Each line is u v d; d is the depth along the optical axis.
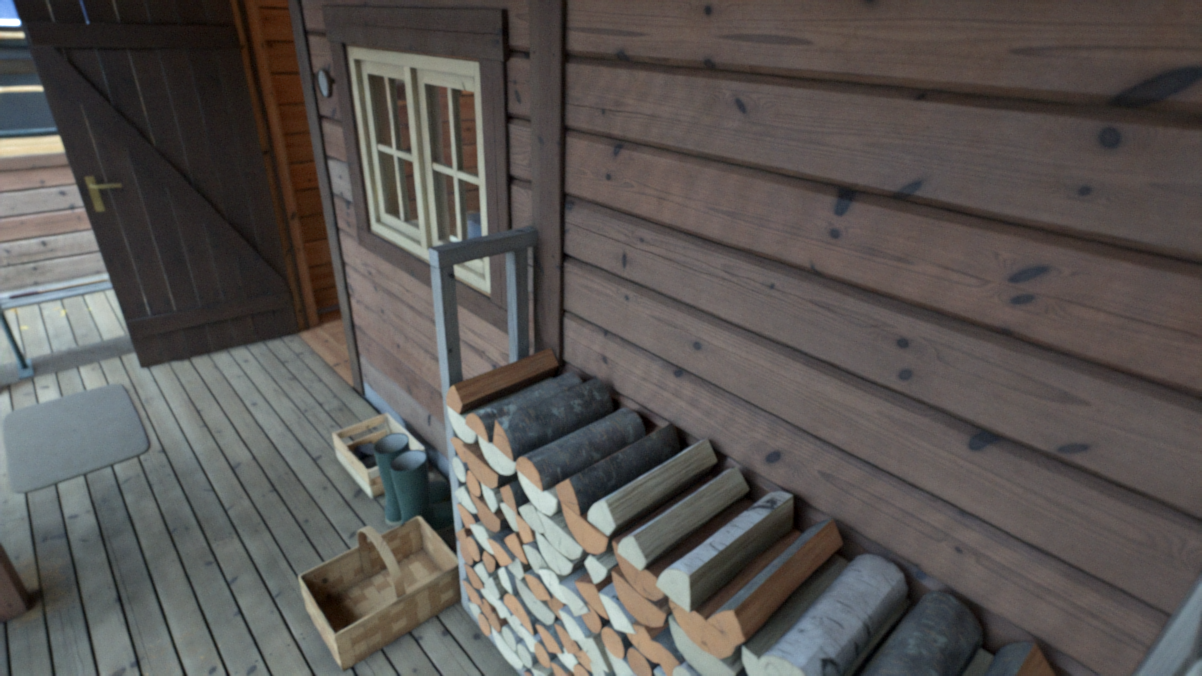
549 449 1.448
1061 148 0.827
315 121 2.691
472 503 1.753
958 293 0.975
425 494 2.336
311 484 2.691
